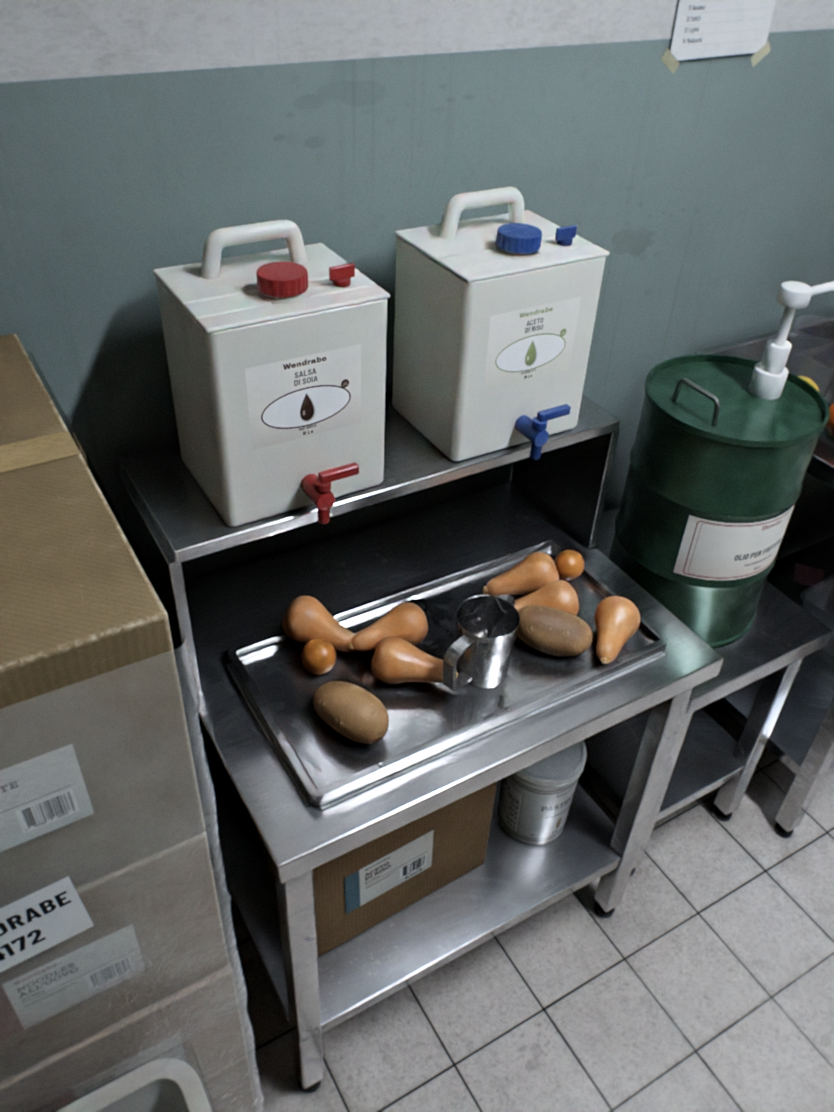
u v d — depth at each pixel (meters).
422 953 1.553
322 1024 1.454
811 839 2.023
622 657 1.338
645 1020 1.696
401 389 1.369
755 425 1.407
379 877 1.497
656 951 1.803
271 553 1.550
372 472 1.224
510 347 1.224
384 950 1.554
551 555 1.549
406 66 1.191
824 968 1.789
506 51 1.252
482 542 1.582
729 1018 1.705
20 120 1.000
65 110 1.017
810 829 2.044
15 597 0.719
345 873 1.433
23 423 0.924
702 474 1.408
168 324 1.116
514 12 1.226
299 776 1.146
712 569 1.506
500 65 1.259
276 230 1.097
